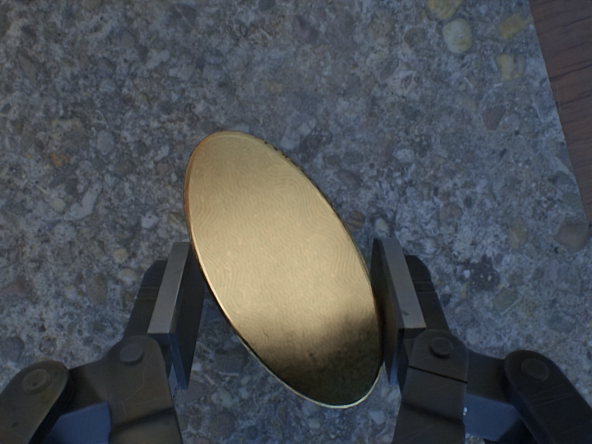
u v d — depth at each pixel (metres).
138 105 0.161
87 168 0.161
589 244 0.170
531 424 0.097
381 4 0.163
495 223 0.169
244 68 0.162
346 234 0.130
